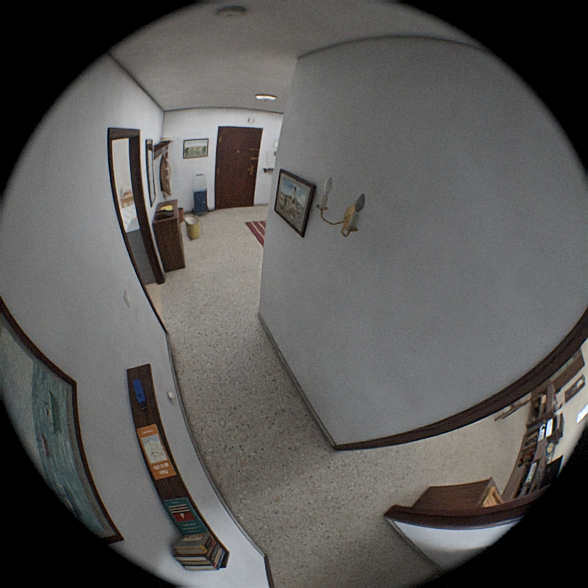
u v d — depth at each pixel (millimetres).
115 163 2378
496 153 214
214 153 3270
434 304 541
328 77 520
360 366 945
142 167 1365
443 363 535
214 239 3373
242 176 4031
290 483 1155
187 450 984
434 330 556
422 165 431
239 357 1942
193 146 2894
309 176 915
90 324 465
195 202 3612
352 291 881
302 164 931
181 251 2484
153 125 1470
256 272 2933
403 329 674
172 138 2508
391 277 675
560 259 141
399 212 568
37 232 144
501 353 341
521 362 275
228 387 1690
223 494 959
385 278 701
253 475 1156
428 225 493
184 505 347
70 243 349
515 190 215
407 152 452
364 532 766
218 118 2680
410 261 588
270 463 1266
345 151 664
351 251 822
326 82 547
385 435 850
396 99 370
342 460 1363
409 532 584
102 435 284
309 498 1064
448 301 494
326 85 558
